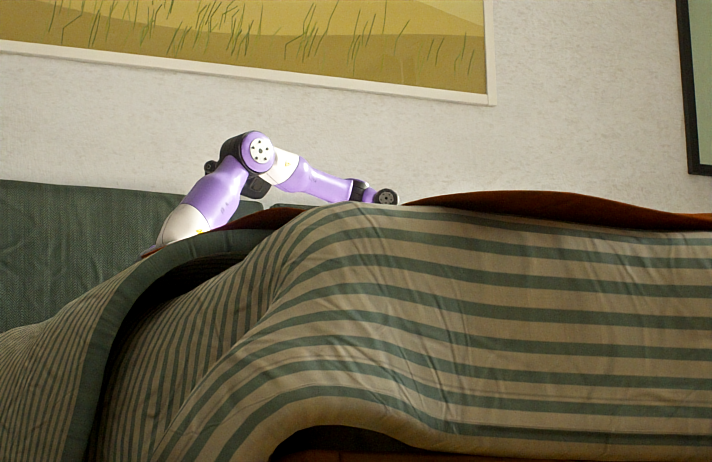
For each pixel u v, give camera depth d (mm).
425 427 1327
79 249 3464
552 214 1529
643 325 1474
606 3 4199
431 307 1395
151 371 1611
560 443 1401
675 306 1492
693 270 1514
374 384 1296
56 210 3464
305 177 2726
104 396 1725
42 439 1732
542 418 1405
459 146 3955
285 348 1286
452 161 3940
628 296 1479
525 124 4038
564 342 1440
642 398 1447
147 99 3672
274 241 1445
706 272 1517
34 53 3570
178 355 1568
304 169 2724
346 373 1285
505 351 1419
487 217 1470
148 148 3651
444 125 3950
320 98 3837
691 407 1461
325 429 1420
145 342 1677
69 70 3615
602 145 4113
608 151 4116
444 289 1410
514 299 1438
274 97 3792
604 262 1484
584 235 1496
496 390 1400
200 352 1524
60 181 3560
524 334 1431
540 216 1536
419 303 1389
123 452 1626
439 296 1404
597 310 1461
